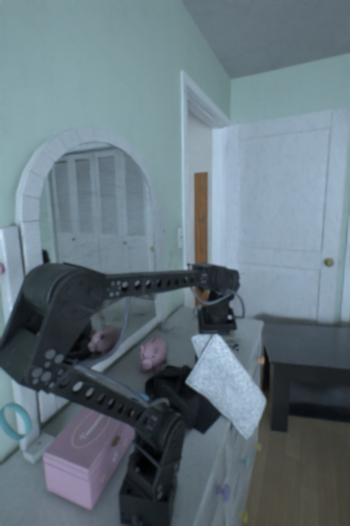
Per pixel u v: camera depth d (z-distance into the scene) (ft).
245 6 4.543
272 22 4.965
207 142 7.849
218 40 5.497
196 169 8.127
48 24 2.238
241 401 2.471
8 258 1.860
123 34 3.117
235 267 7.569
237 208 7.296
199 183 8.094
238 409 2.446
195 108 5.666
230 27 5.091
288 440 4.980
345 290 6.744
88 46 2.645
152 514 1.568
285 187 6.637
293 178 6.521
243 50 5.879
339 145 5.971
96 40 2.737
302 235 6.607
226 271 2.098
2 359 0.991
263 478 4.312
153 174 3.883
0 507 1.714
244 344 3.581
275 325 6.211
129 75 3.257
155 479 1.532
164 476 1.578
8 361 0.969
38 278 1.024
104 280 1.196
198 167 8.089
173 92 4.315
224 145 7.351
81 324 1.028
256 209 7.057
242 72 6.887
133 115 3.370
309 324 6.830
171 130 4.320
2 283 1.891
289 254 6.814
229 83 7.220
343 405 5.322
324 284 6.523
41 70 2.202
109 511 1.686
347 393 5.646
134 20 3.293
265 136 6.696
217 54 6.022
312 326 6.139
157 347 2.903
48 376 0.928
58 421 2.387
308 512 3.821
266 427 5.270
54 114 2.333
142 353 2.957
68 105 2.462
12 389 2.125
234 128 7.029
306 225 6.531
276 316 7.210
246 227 7.255
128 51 3.216
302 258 6.678
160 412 1.638
